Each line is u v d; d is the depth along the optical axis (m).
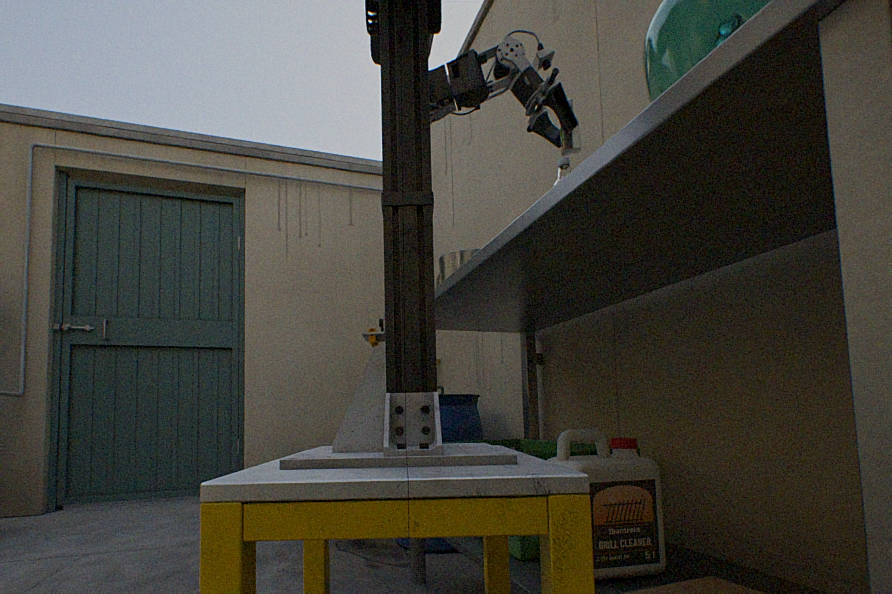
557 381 1.481
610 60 1.241
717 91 0.408
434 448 0.445
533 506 0.355
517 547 0.905
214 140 4.511
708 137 0.476
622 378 1.199
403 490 0.355
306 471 0.418
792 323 0.800
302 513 0.355
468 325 1.442
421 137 0.544
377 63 0.756
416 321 0.519
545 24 1.546
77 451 2.695
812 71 0.386
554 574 0.350
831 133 0.327
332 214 3.168
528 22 1.652
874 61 0.304
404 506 0.356
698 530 0.981
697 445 0.983
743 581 0.768
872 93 0.305
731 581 0.769
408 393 0.507
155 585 1.401
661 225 0.699
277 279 3.022
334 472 0.406
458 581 1.377
